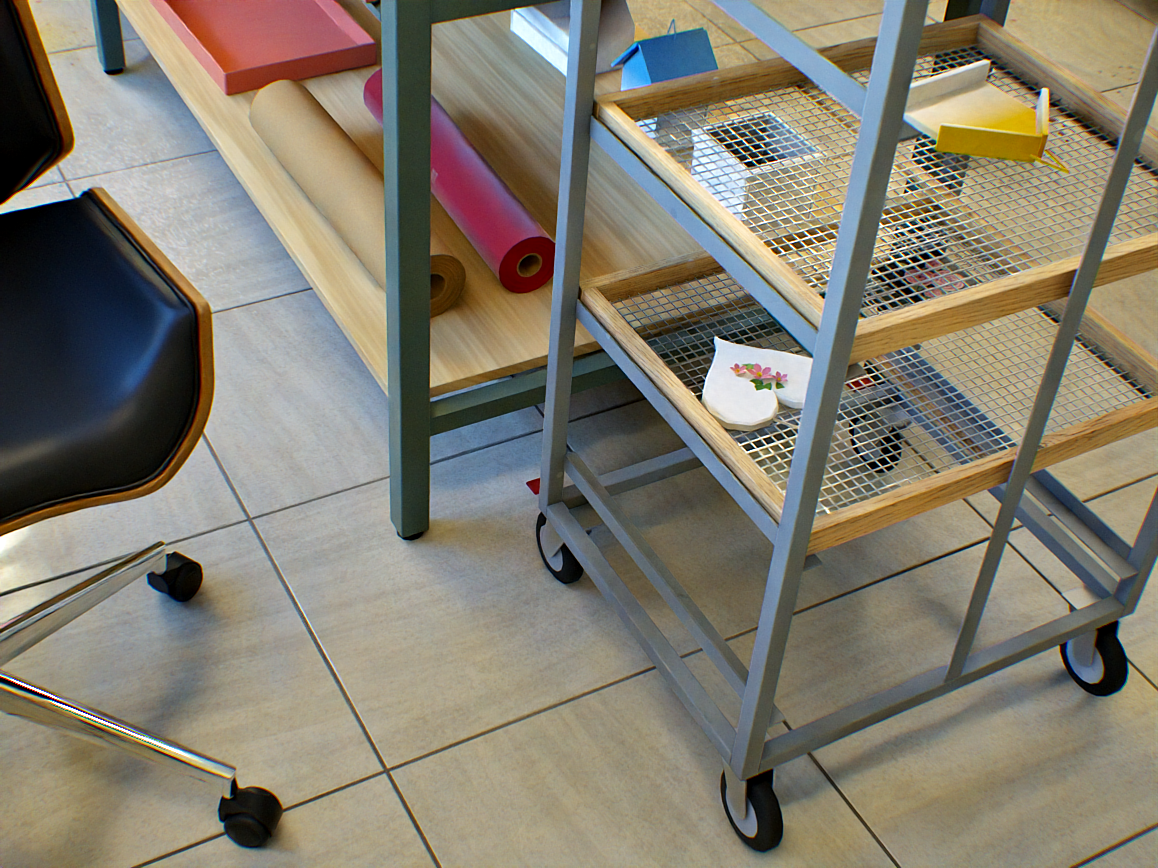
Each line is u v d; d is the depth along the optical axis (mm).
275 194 2284
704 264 1808
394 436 1967
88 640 1911
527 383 2021
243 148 2374
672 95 1630
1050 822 1798
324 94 2512
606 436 2258
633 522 2127
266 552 2043
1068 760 1867
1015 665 1975
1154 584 2101
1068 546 1938
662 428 2279
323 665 1905
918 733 1883
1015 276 1402
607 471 2202
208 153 2764
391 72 1635
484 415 2001
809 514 1420
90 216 1468
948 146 1602
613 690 1904
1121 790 1838
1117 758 1874
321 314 2433
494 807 1766
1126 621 2046
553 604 2005
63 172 2690
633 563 2069
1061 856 1764
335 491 2137
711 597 2031
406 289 1805
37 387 1399
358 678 1893
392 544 2067
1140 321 2558
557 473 1907
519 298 2129
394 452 1985
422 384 1908
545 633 1967
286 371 2323
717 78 1647
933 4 3406
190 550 2036
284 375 2316
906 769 1842
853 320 1280
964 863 1749
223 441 2198
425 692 1884
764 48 3200
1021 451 1536
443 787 1782
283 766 1789
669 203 1501
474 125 2468
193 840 1708
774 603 1492
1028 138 1586
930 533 2148
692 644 1969
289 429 2226
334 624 1956
